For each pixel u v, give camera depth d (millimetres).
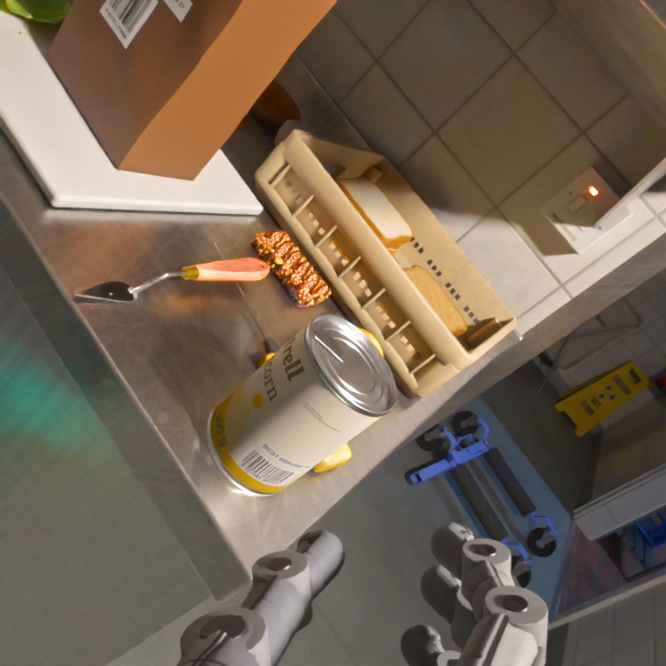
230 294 521
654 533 3342
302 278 595
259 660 147
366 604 1708
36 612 500
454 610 205
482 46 849
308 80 966
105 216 465
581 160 816
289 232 668
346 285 646
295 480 434
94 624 466
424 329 607
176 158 523
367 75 933
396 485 2188
